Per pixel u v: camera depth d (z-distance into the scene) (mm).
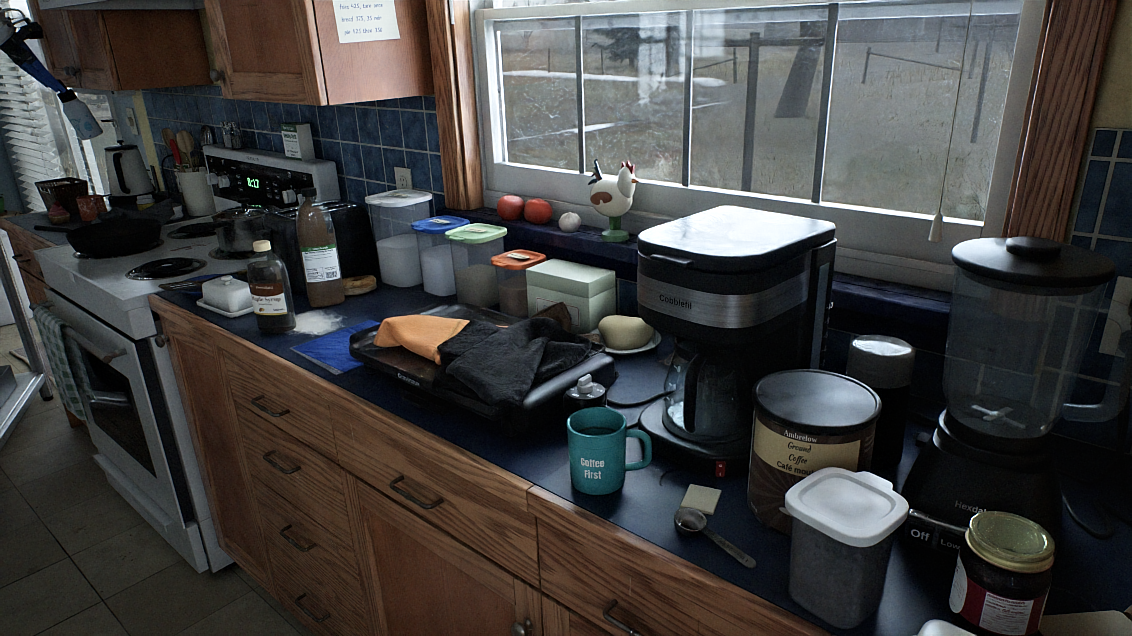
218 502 2065
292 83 1655
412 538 1347
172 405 1979
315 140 2247
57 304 2275
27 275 2776
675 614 915
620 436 979
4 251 3106
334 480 1476
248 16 1711
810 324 1054
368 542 1463
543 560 1071
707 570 860
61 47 2616
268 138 2437
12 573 2252
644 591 941
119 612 2083
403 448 1248
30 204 4583
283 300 1564
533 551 1081
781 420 859
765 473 907
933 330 1178
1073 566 846
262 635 1986
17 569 2269
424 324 1354
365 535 1458
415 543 1345
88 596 2148
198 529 2120
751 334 946
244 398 1668
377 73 1693
